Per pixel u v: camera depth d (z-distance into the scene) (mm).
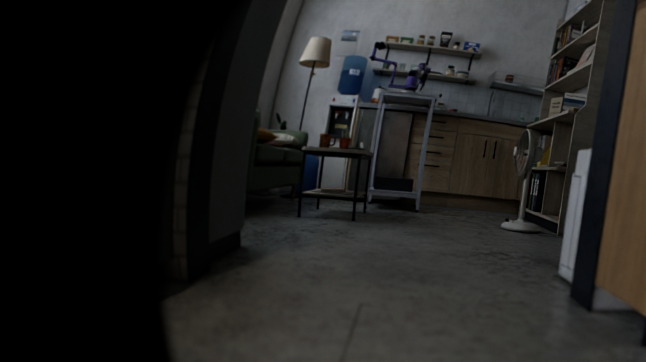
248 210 1809
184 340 394
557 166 2960
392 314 830
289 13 2510
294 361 509
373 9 3160
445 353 703
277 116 2744
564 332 933
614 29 1103
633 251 946
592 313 1116
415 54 3516
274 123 2969
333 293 864
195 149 569
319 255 1181
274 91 2839
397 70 3309
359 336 677
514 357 748
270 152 1823
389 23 3291
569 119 2870
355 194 2020
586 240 1172
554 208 3161
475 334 824
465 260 1527
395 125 3114
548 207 3138
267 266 923
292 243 1261
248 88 871
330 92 3203
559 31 3478
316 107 3169
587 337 923
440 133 3346
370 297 904
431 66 3626
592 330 977
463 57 3747
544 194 3103
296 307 716
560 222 2735
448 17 3555
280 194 2949
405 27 3384
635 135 970
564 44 3247
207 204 691
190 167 560
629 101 1007
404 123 3147
